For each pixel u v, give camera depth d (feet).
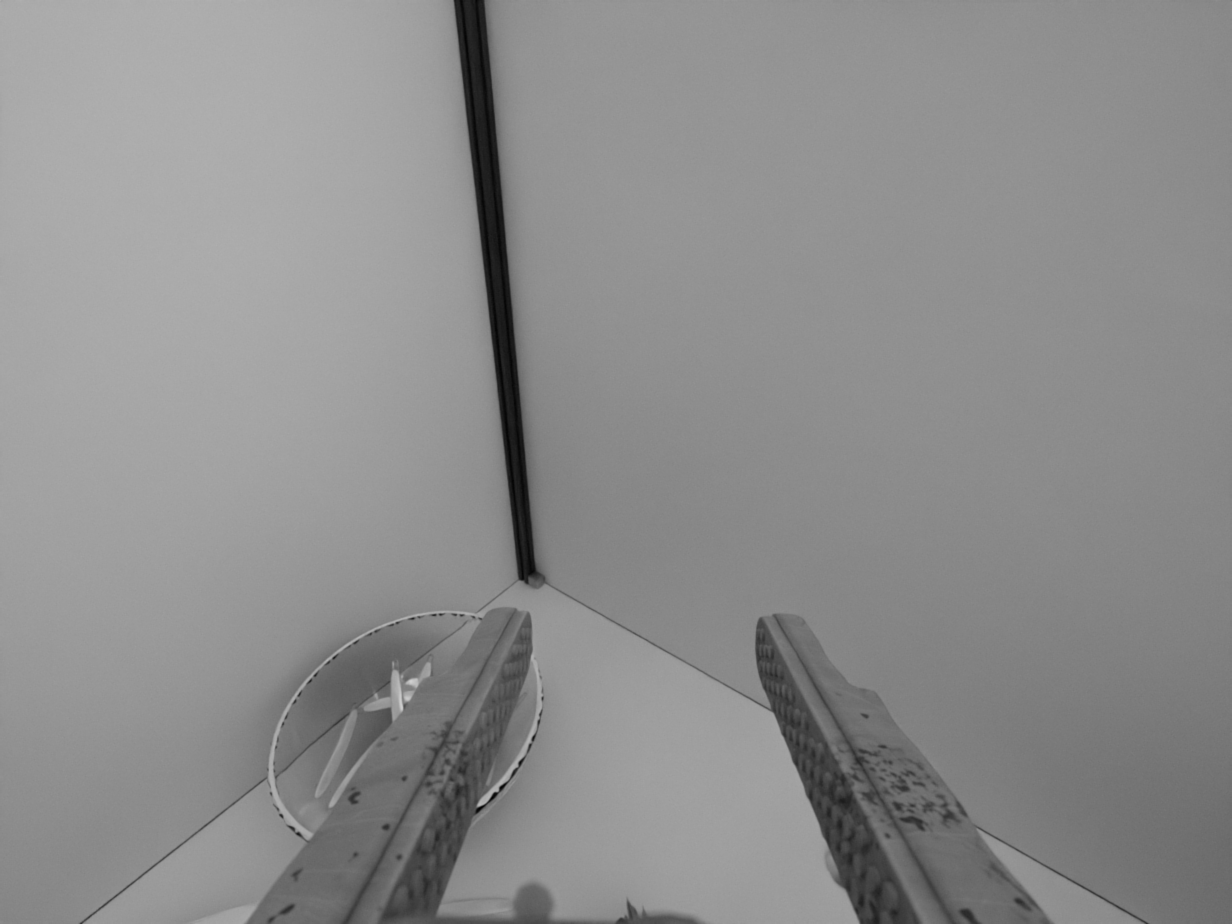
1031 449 1.212
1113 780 1.401
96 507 1.244
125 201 1.131
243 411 1.437
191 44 1.141
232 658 1.616
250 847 1.655
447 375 1.953
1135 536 1.162
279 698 1.788
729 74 1.270
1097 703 1.347
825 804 0.280
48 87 1.001
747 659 2.036
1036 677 1.412
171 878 1.583
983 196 1.085
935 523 1.407
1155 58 0.885
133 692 1.424
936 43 1.035
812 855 1.645
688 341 1.630
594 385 1.936
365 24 1.397
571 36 1.462
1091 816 1.476
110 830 1.480
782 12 1.160
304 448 1.602
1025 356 1.150
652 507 2.011
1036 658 1.392
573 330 1.889
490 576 2.506
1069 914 1.521
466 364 2.010
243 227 1.313
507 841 1.673
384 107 1.497
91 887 1.484
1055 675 1.381
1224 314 0.954
